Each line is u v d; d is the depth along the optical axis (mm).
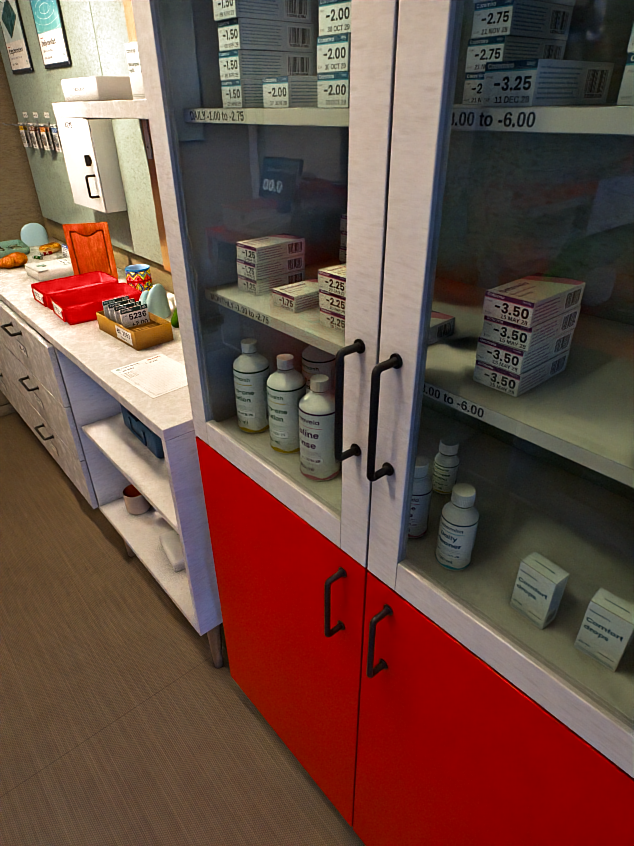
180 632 1744
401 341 554
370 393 566
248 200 929
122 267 2158
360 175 520
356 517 731
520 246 845
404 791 906
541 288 565
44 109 2155
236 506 1035
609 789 548
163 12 734
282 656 1123
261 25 733
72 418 1684
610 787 546
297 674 1094
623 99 414
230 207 912
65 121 1833
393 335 560
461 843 819
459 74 825
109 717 1505
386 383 593
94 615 1807
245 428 1033
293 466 942
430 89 434
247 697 1551
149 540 1714
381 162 496
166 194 824
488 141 826
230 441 955
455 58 423
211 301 959
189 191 855
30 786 1355
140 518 1805
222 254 937
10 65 2278
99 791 1343
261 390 993
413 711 792
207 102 819
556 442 514
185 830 1269
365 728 937
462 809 782
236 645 1340
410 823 931
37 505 2310
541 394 586
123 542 2107
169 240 869
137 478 1460
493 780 698
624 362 653
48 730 1476
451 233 932
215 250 925
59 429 1834
